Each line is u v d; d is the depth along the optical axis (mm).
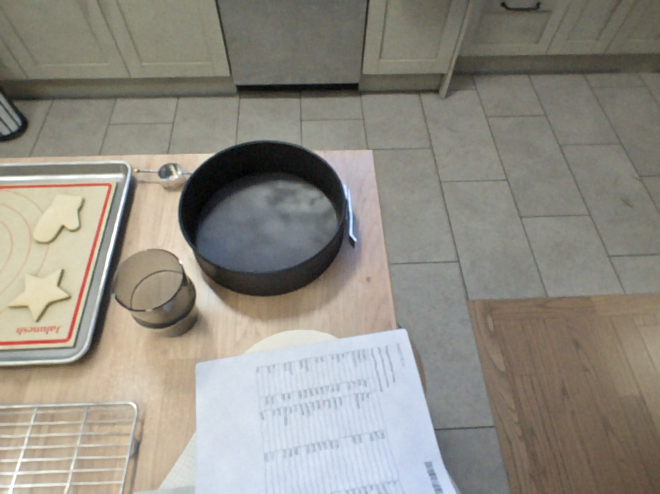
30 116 2055
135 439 497
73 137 1991
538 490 1288
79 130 2015
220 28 1806
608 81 2283
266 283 575
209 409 524
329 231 661
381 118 2100
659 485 1302
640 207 1850
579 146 2031
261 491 468
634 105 2189
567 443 1357
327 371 552
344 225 671
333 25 1816
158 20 1771
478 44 2077
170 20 1774
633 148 2032
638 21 2017
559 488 1291
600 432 1376
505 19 1982
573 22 2004
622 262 1706
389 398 536
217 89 2141
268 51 1903
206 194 681
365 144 2008
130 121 2053
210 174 664
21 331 566
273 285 582
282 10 1751
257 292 598
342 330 582
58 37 1811
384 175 1912
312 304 600
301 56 1933
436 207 1827
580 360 1496
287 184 707
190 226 643
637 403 1425
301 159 682
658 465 1330
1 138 1958
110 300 597
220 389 537
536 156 1992
